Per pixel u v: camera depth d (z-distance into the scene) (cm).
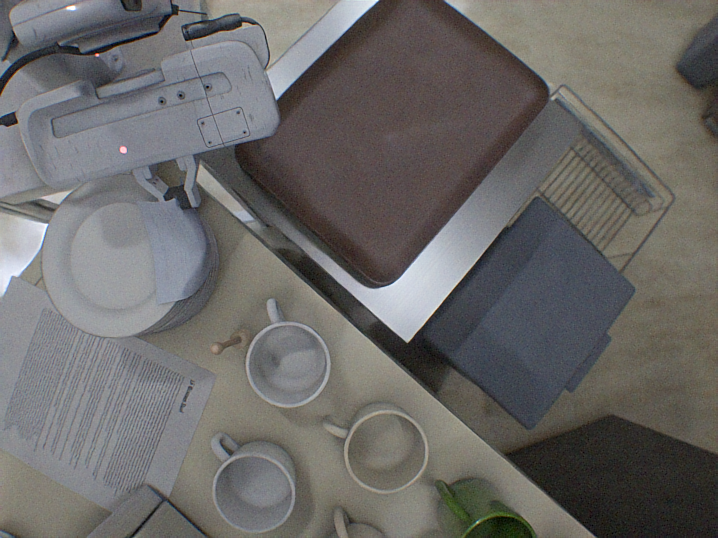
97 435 45.1
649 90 144.8
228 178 58.4
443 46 56.9
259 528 38.6
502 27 146.8
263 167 54.8
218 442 40.4
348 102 56.0
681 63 142.0
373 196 54.7
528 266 76.0
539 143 59.1
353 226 54.3
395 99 56.1
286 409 45.6
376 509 44.5
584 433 124.4
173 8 26.5
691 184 141.1
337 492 44.6
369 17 56.1
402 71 56.5
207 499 44.5
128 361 46.0
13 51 51.0
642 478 89.7
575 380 75.0
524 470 115.3
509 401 73.5
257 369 42.7
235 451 42.4
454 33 57.0
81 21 19.8
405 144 55.4
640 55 146.3
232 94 29.2
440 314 75.4
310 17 146.8
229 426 45.3
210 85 28.8
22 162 67.5
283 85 59.9
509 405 73.4
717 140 143.1
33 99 26.5
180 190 33.7
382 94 56.1
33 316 46.4
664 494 80.4
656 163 141.8
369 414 39.5
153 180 33.3
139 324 36.3
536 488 44.7
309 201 54.6
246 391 45.8
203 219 45.2
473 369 74.1
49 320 46.4
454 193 54.3
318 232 52.3
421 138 55.5
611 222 139.4
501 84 56.4
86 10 19.5
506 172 58.7
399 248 53.9
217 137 30.7
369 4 61.3
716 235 139.1
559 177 140.9
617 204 140.1
